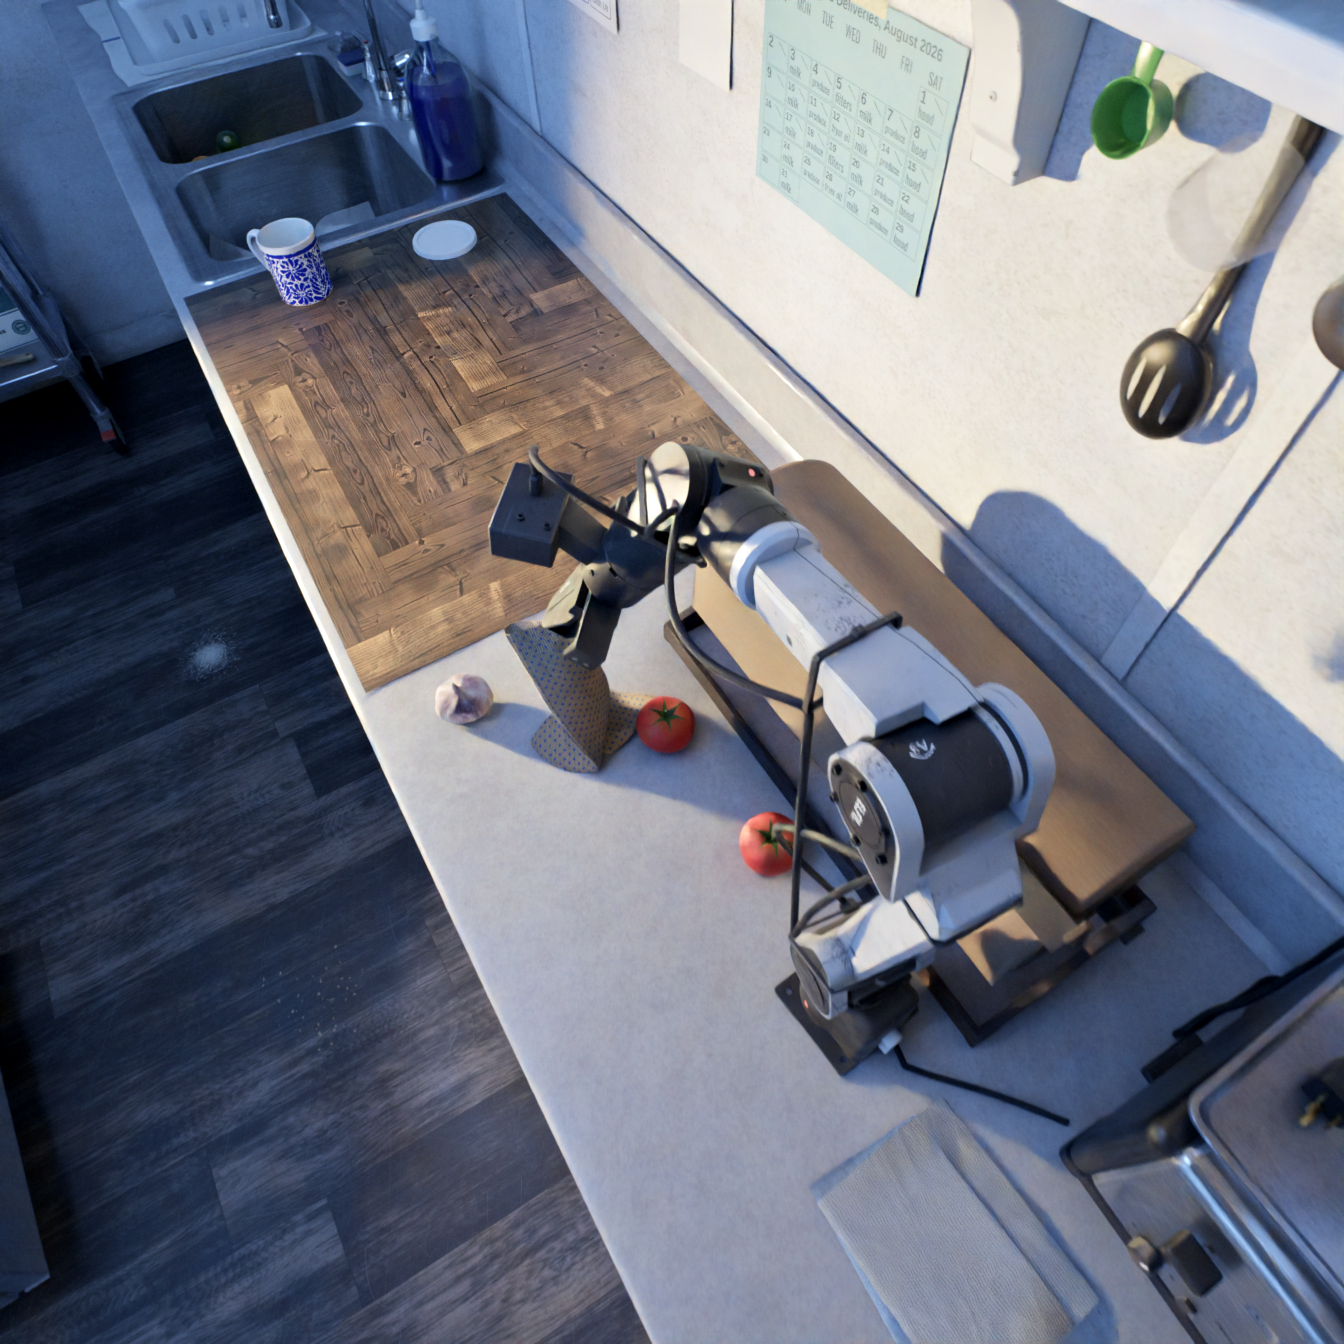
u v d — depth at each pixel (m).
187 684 2.074
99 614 2.197
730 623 0.864
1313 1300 0.500
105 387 2.692
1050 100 0.612
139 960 1.714
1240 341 0.590
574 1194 1.481
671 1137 0.718
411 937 1.731
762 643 0.822
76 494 2.436
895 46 0.730
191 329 1.339
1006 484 0.856
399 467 1.157
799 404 1.082
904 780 0.412
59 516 2.390
